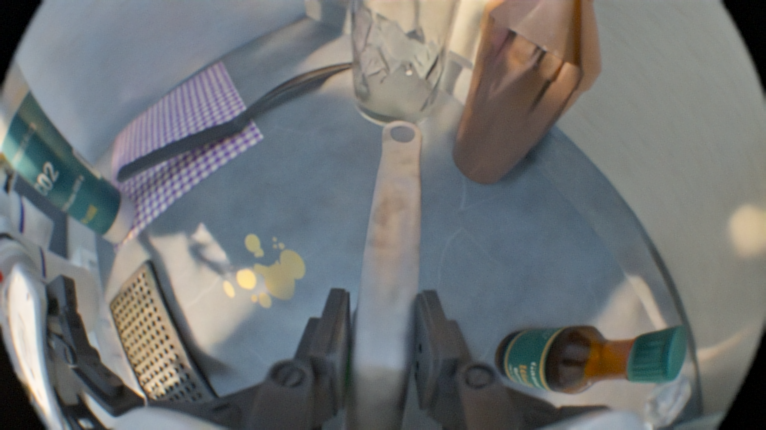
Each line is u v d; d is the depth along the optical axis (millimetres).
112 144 250
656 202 147
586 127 187
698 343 92
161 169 228
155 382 130
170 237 197
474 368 58
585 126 187
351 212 218
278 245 202
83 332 52
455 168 242
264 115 264
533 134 155
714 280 78
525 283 197
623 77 122
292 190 224
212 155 237
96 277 880
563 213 228
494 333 179
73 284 58
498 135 169
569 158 206
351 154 243
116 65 195
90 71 151
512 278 199
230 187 223
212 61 326
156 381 130
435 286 195
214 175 228
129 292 161
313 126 257
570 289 194
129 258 181
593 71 93
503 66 123
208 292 180
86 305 144
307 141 248
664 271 150
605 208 195
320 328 70
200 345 159
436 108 277
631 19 79
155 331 149
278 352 166
